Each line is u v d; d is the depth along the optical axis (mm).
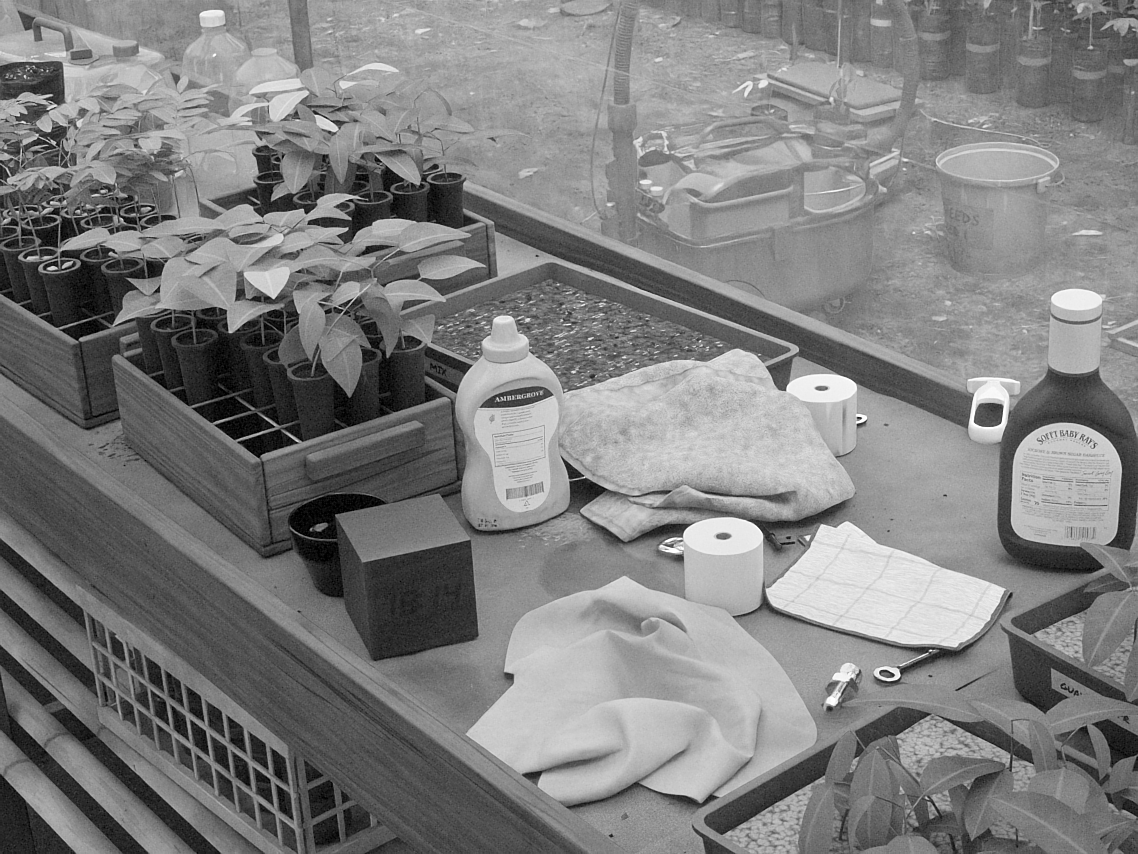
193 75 3226
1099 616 1531
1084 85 5435
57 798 2459
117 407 2187
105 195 2386
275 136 2359
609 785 1548
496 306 2290
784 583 1820
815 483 1909
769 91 5823
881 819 1349
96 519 1999
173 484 2058
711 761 1556
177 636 1921
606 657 1667
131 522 1929
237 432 2100
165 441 2034
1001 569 1826
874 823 1351
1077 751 1462
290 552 1917
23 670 3298
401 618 1730
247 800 2410
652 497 1906
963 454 2027
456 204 2377
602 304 2281
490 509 1918
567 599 1761
